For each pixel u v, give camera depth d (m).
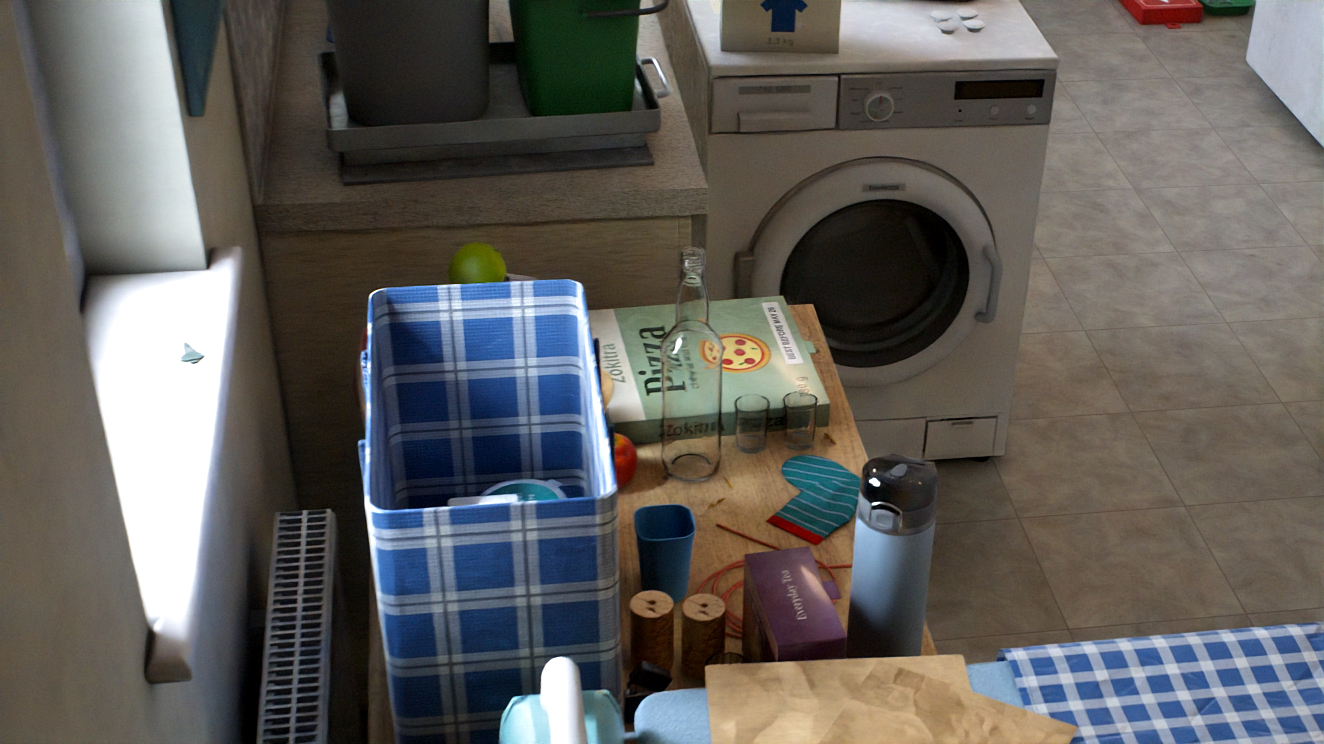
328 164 2.551
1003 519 3.515
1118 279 4.288
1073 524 3.514
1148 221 4.529
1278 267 4.374
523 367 2.023
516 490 2.023
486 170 2.547
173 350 1.842
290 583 2.080
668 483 2.249
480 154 2.577
